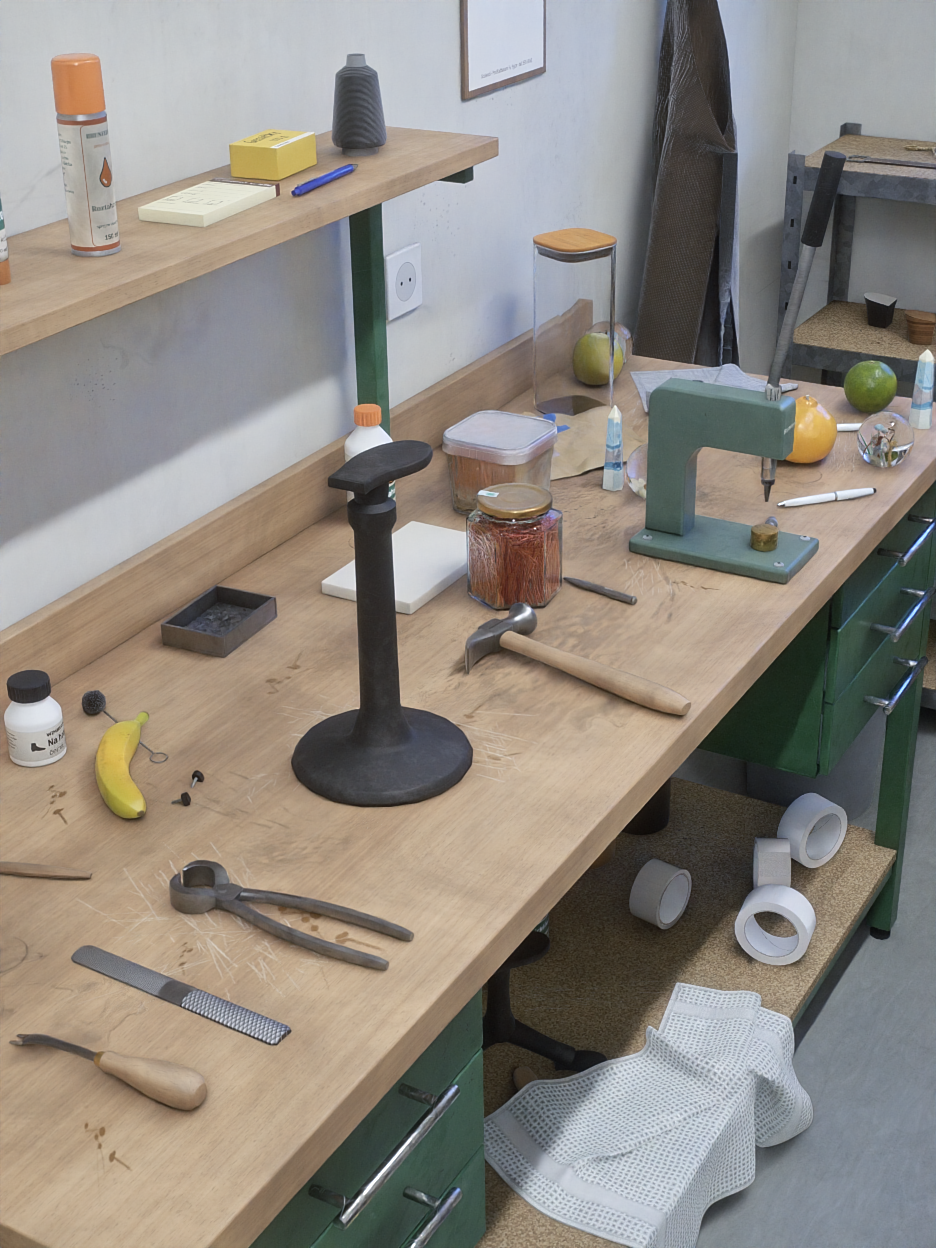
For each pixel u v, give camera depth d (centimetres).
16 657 181.4
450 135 208.7
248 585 208.7
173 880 151.7
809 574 208.7
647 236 299.2
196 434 203.6
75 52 174.0
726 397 204.3
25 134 170.5
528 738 176.3
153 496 199.2
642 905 265.0
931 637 364.4
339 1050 135.3
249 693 185.5
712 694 183.5
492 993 233.9
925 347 327.0
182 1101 128.4
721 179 282.1
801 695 236.1
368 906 151.7
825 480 234.2
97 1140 127.2
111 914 151.3
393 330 235.7
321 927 149.2
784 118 342.4
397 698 169.2
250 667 190.6
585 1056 241.3
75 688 187.1
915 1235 237.4
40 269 160.1
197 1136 127.3
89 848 160.3
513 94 250.0
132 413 193.0
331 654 192.9
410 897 152.8
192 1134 127.5
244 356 208.4
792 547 211.2
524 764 171.9
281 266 211.0
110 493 192.7
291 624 199.5
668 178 281.4
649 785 172.1
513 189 255.8
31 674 172.3
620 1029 248.0
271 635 197.2
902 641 259.1
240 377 208.6
